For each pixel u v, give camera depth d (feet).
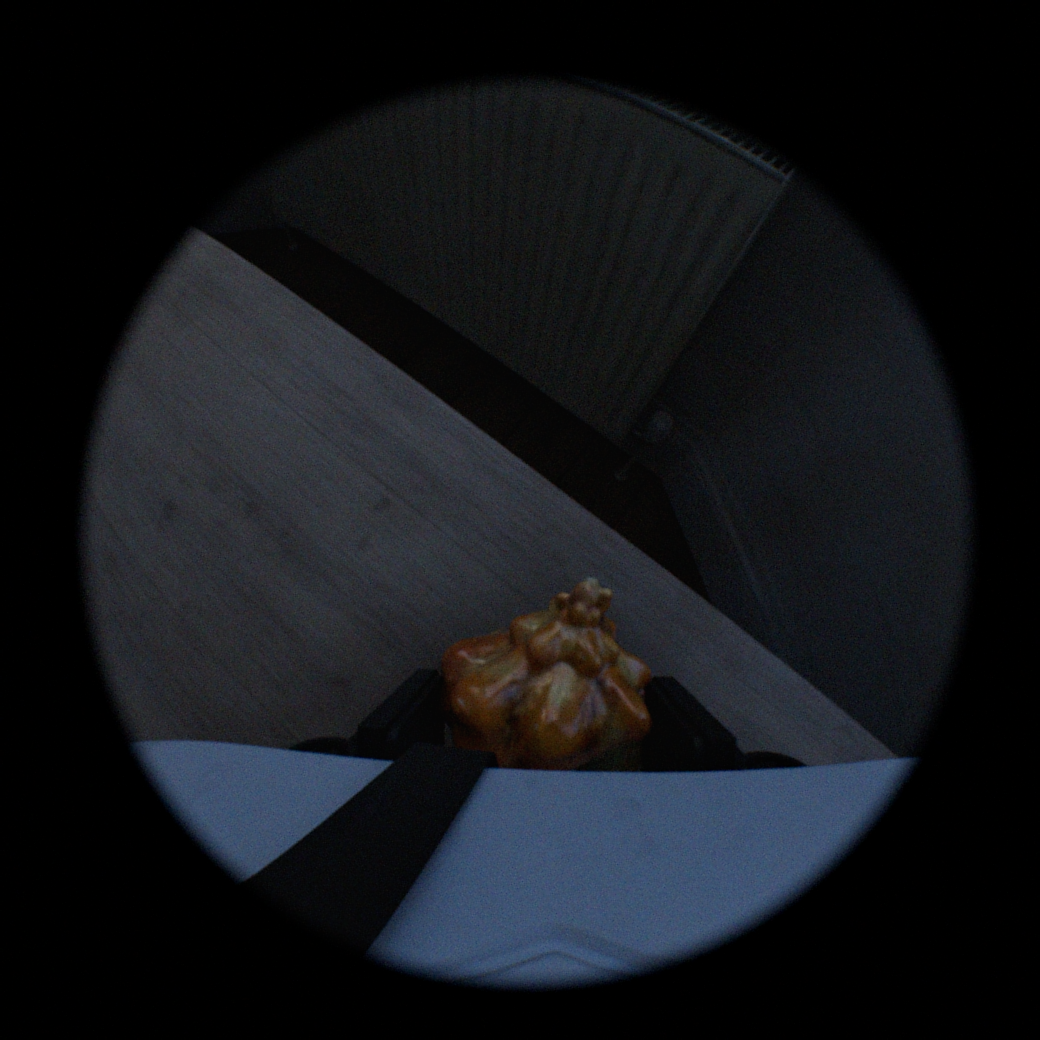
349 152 2.053
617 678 0.290
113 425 0.486
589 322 2.102
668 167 1.251
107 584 0.427
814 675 2.254
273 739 0.407
